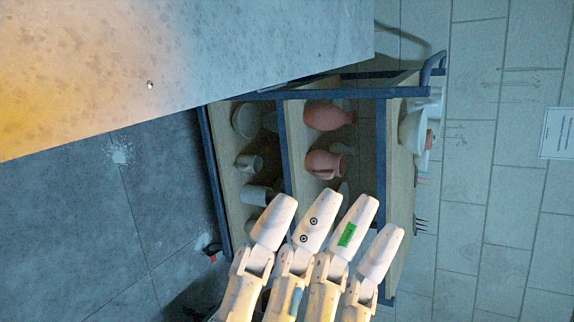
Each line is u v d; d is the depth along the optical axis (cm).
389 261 16.5
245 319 13.1
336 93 104.0
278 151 179.6
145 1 28.2
